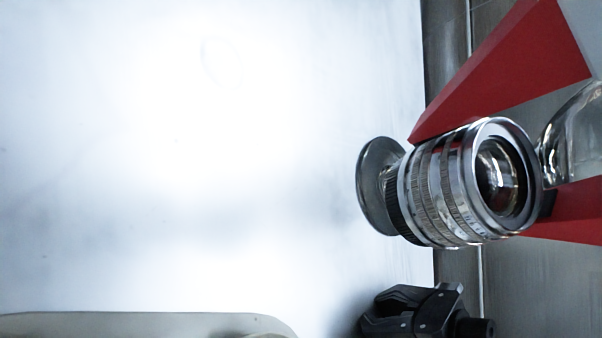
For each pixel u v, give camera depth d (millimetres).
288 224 211
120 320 142
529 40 89
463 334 222
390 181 156
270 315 197
